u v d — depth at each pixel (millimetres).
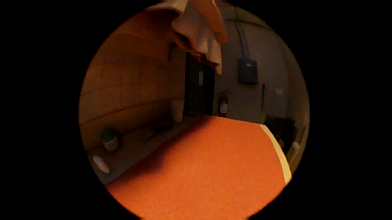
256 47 790
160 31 74
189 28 81
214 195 81
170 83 467
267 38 483
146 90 330
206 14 110
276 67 703
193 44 115
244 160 155
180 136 272
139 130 289
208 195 83
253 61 904
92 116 96
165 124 324
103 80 120
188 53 549
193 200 73
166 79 430
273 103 961
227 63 1223
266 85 966
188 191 92
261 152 166
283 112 844
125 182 66
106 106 160
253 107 1205
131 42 160
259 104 1131
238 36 874
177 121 397
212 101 1477
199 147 221
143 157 160
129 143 196
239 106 1338
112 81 163
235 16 476
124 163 116
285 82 667
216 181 112
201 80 1192
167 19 62
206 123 395
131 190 57
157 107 401
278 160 102
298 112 374
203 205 62
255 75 973
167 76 431
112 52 103
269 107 1027
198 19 83
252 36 700
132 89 261
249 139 245
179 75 525
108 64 114
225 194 79
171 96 500
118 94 204
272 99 958
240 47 975
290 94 607
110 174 58
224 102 1302
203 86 1301
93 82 74
